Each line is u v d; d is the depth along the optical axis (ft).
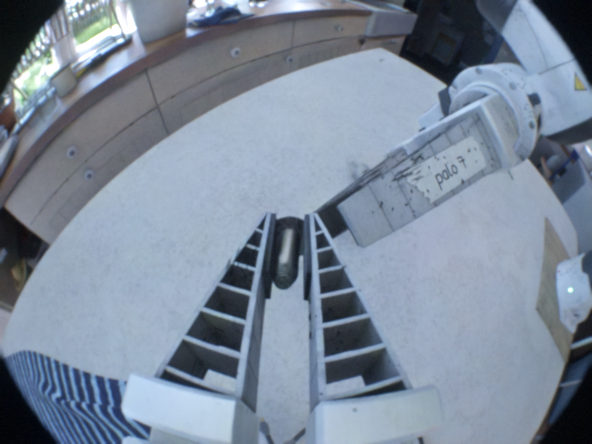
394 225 0.253
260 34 1.774
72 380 0.498
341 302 0.219
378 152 1.205
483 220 1.088
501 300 0.876
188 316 0.764
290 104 1.326
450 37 6.999
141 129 1.623
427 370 0.729
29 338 0.493
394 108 1.439
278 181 1.055
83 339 0.625
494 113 0.223
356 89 1.494
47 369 0.458
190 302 0.788
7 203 0.665
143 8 0.917
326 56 2.735
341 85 1.497
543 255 1.030
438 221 1.045
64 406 0.361
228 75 1.939
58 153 1.016
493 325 0.815
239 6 1.825
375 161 1.171
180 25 1.314
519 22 0.191
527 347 0.742
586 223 1.460
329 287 0.252
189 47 1.359
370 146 1.219
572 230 1.254
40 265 0.708
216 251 0.887
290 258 0.279
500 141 0.225
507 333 0.792
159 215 0.929
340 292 0.210
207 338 0.201
